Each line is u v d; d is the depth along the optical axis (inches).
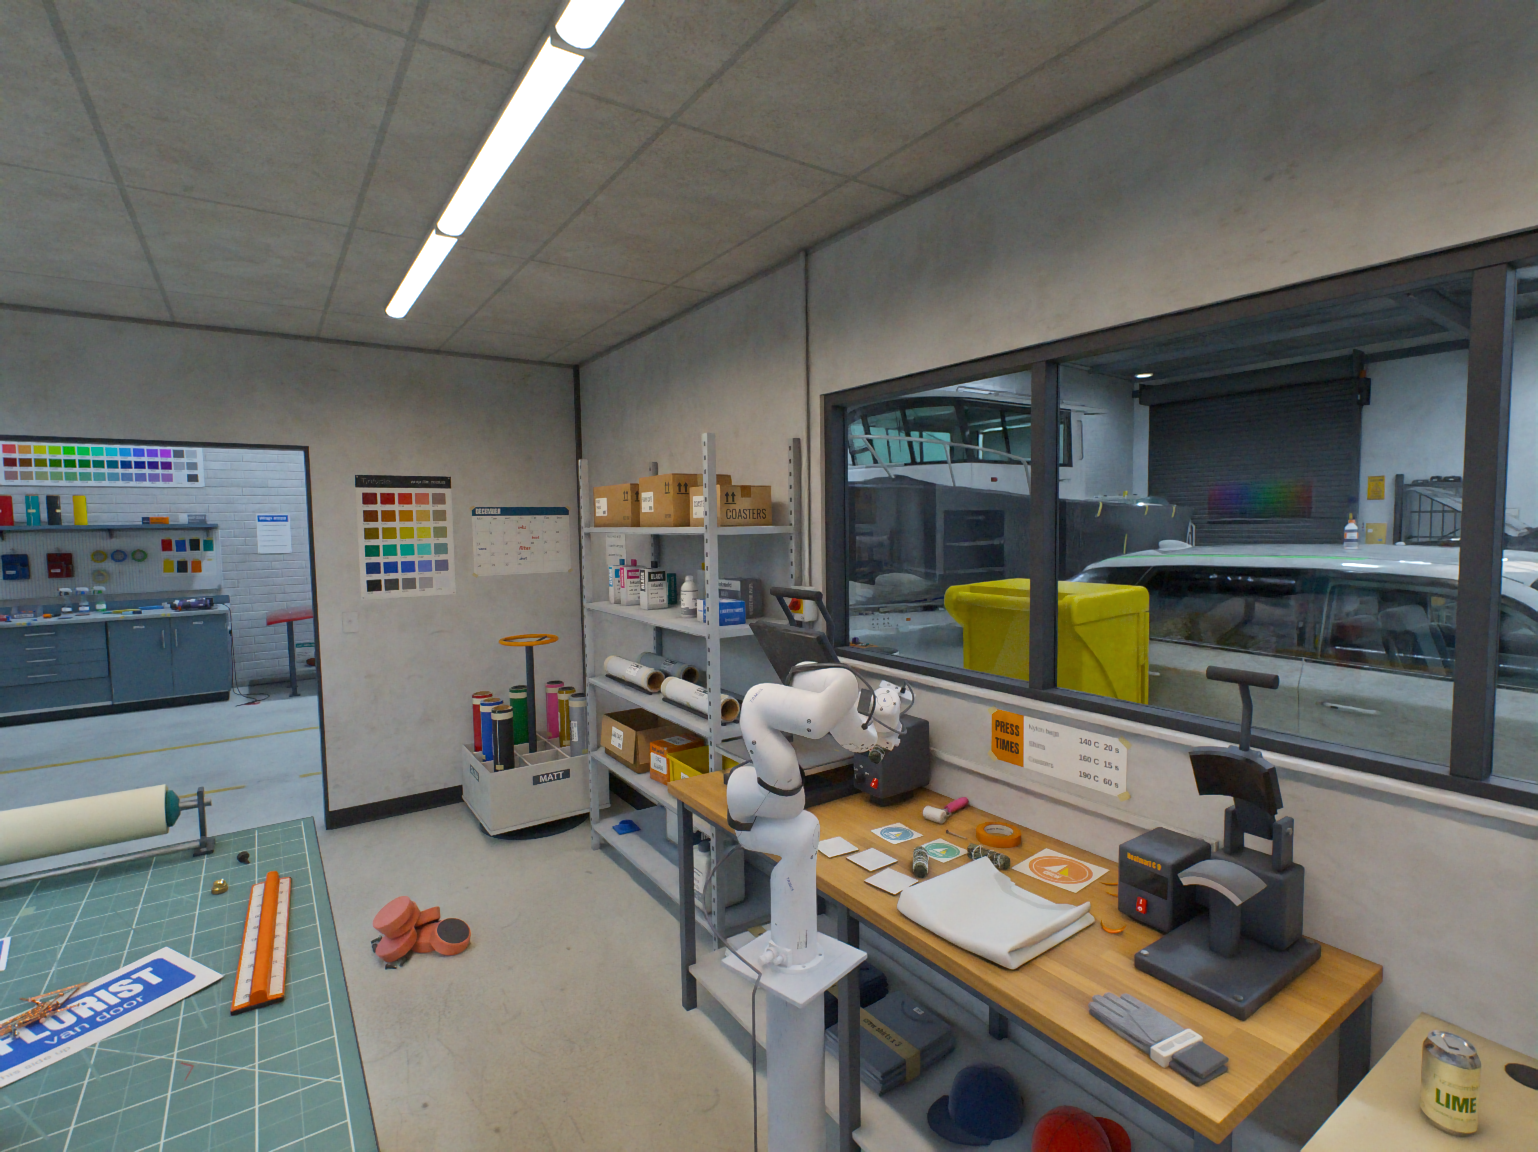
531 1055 93.79
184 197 90.93
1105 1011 51.66
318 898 62.43
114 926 58.50
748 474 127.97
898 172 87.16
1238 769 56.68
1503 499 52.97
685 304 138.85
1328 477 560.00
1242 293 63.39
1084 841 78.39
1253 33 61.65
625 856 138.62
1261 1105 65.40
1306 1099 62.47
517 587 185.42
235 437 152.08
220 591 308.74
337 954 54.21
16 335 133.53
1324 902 60.68
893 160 84.22
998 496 340.69
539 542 187.87
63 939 56.75
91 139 77.12
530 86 66.29
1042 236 78.87
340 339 160.97
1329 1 57.37
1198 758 58.33
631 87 69.33
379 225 100.27
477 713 167.43
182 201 92.03
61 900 62.74
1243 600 196.93
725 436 133.53
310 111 72.53
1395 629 162.42
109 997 49.53
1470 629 53.25
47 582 278.70
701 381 139.59
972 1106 73.29
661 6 58.50
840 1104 74.31
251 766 209.19
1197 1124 43.91
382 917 114.69
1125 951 59.91
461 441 176.47
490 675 182.73
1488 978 52.65
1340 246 57.58
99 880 66.22
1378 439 536.18
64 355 137.18
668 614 128.80
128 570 291.57
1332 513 559.37
